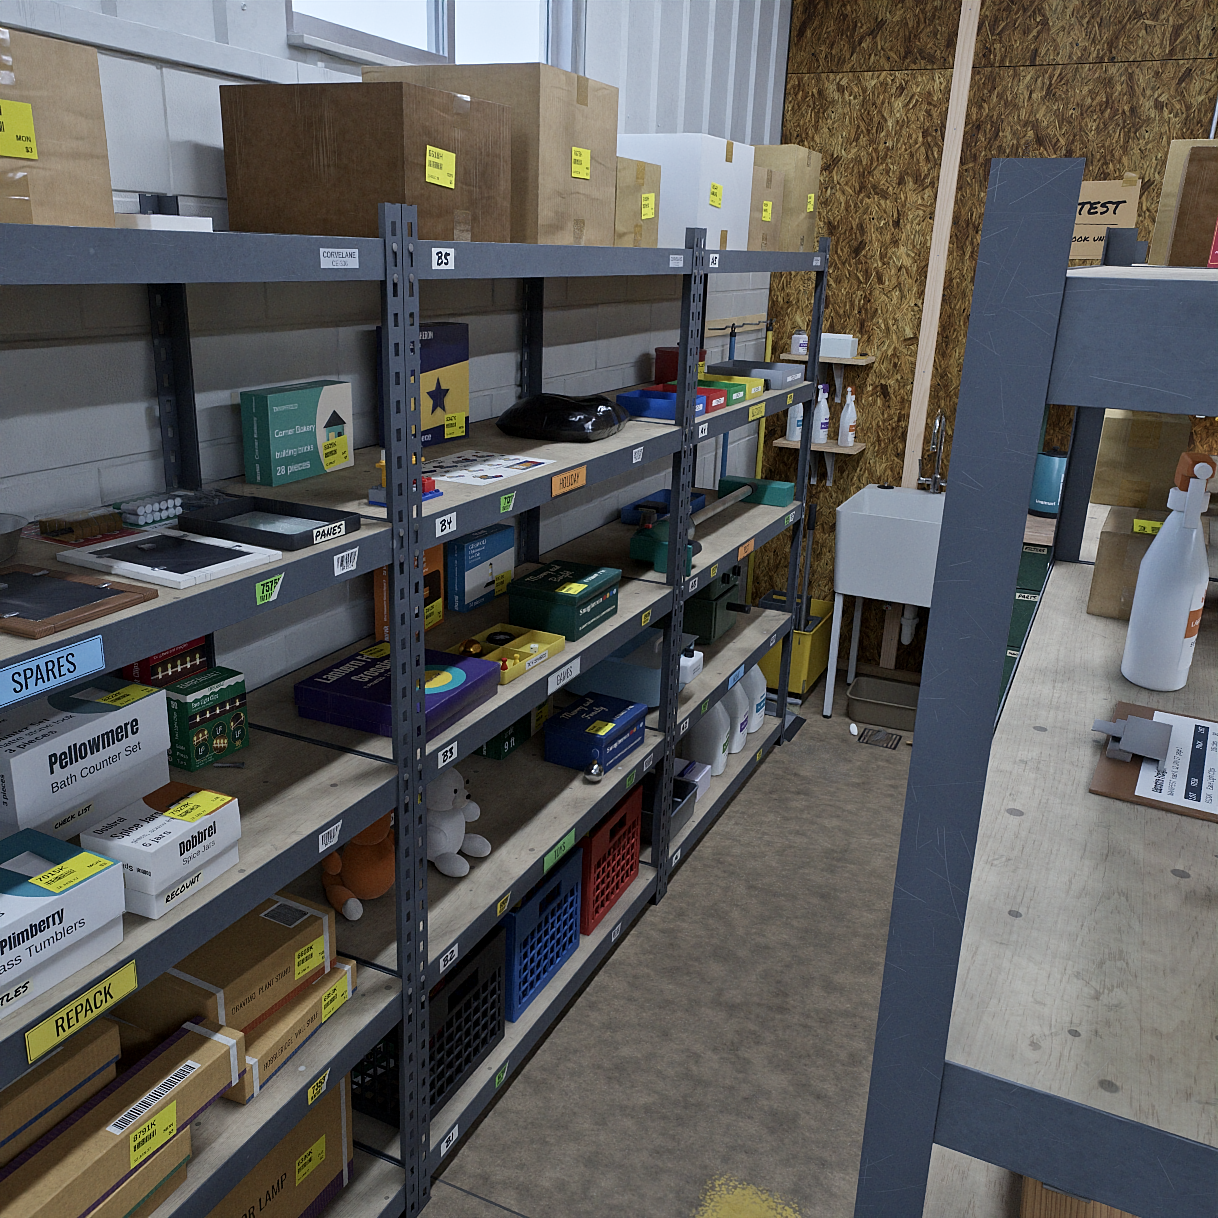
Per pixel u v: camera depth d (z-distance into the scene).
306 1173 1.985
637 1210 2.199
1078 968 0.720
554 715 2.884
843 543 4.279
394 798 1.856
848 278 4.627
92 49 1.203
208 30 1.869
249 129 1.799
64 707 1.678
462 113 1.791
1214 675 1.241
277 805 1.745
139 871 1.432
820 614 4.931
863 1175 0.669
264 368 2.097
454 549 2.633
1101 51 4.060
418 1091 2.093
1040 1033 0.659
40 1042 1.273
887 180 4.467
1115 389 0.504
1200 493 1.129
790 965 2.957
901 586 4.235
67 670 1.219
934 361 4.570
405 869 1.919
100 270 1.179
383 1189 2.102
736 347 4.512
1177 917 0.781
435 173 1.753
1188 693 1.186
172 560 1.485
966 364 0.525
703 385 3.360
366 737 1.991
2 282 1.083
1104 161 4.142
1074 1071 0.630
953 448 0.537
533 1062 2.576
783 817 3.722
